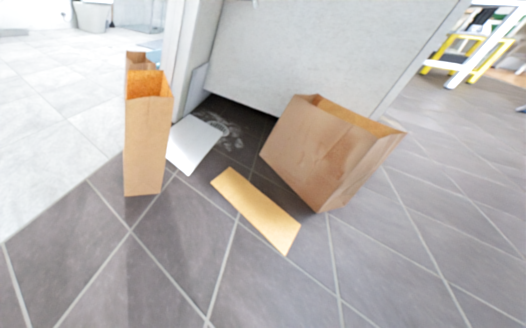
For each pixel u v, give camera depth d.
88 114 0.788
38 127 0.686
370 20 0.501
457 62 1.779
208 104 0.957
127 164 0.419
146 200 0.468
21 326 0.277
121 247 0.375
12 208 0.425
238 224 0.434
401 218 0.481
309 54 0.605
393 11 0.472
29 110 0.778
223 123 0.810
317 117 0.462
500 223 0.491
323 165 0.458
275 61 0.673
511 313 0.334
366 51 0.521
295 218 0.458
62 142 0.627
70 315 0.290
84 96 0.925
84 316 0.291
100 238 0.386
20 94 0.892
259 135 0.753
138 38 2.468
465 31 1.766
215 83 0.855
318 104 0.549
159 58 0.970
